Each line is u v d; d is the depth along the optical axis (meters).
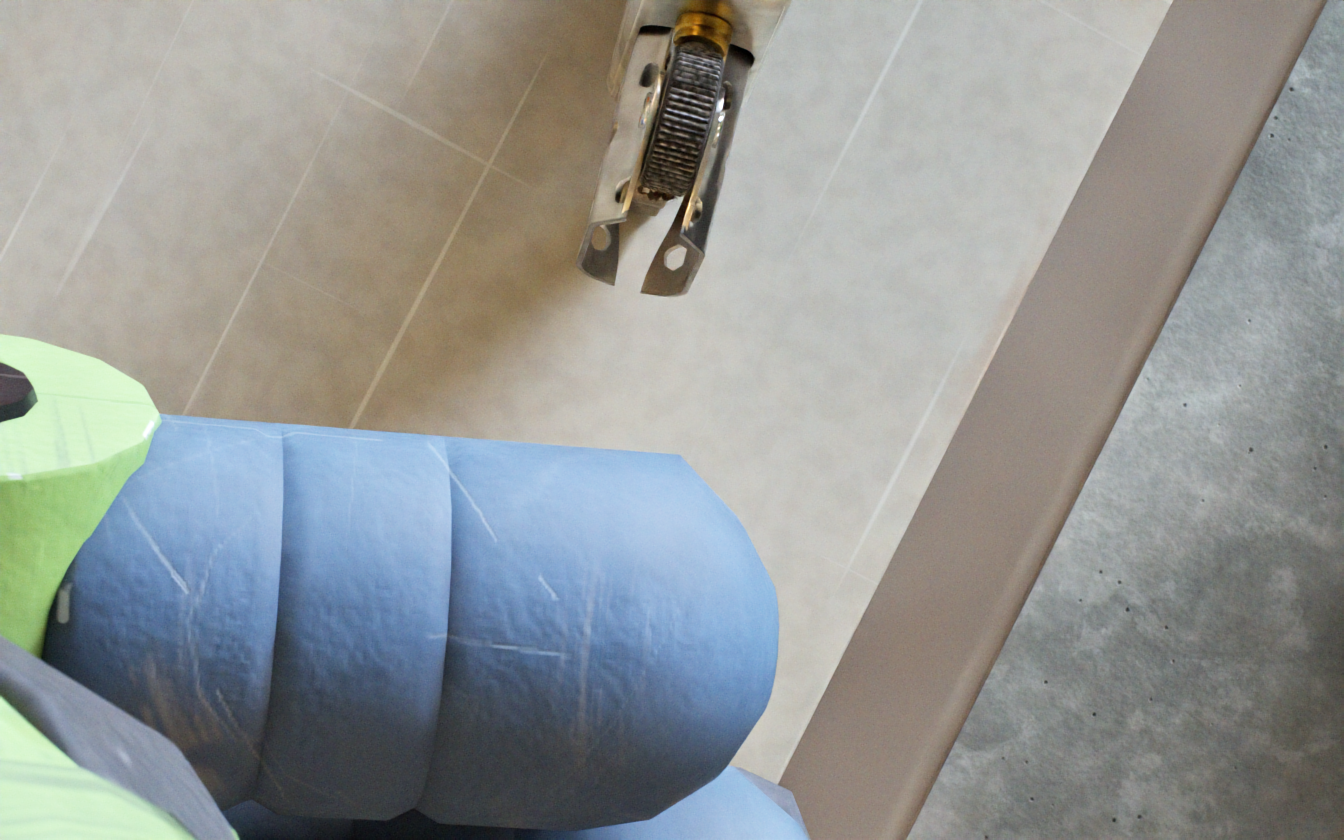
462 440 0.111
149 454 0.106
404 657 0.105
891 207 0.282
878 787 0.282
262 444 0.108
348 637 0.105
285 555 0.105
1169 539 1.154
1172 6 0.285
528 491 0.108
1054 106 0.283
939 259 0.283
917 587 0.282
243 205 0.279
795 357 0.282
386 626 0.105
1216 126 0.285
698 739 0.109
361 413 0.279
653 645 0.107
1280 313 1.158
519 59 0.281
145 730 0.051
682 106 0.239
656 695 0.107
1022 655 1.150
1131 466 1.154
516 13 0.281
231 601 0.104
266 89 0.279
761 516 0.281
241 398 0.278
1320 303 1.159
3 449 0.103
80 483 0.103
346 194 0.279
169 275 0.278
